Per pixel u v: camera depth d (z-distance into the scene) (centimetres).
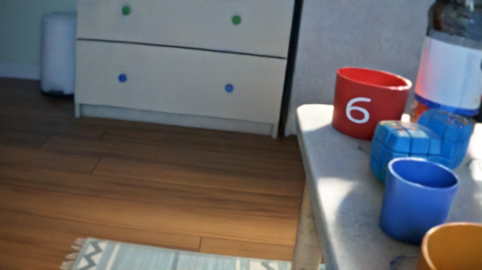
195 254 125.2
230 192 159.9
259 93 200.2
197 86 199.6
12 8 241.2
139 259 120.2
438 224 37.0
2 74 252.3
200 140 197.9
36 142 178.5
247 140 203.3
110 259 118.6
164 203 148.6
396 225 37.6
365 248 36.7
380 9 191.8
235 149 193.2
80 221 133.4
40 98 225.1
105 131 196.0
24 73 252.1
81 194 147.3
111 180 158.2
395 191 37.2
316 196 44.7
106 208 141.7
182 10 189.4
